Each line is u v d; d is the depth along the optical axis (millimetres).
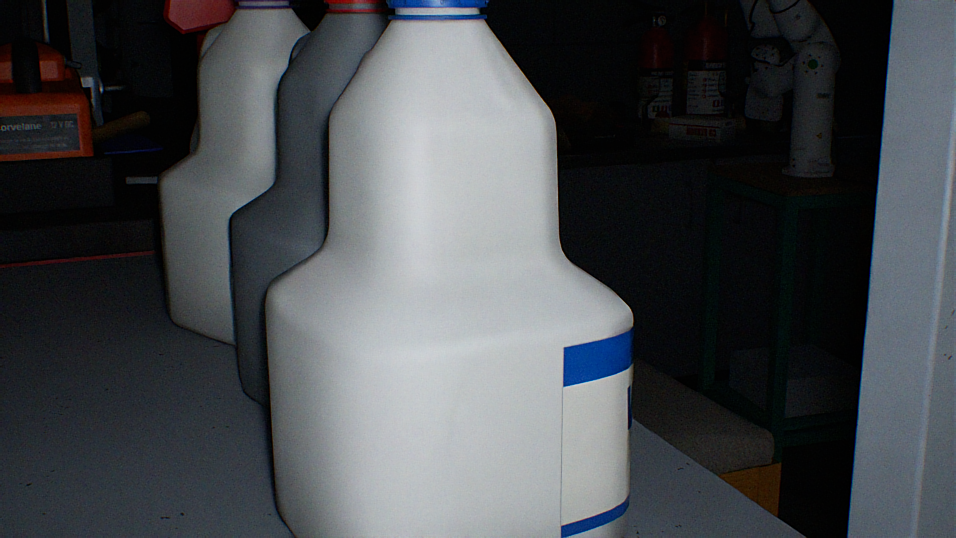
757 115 3061
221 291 807
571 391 474
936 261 392
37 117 1163
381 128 454
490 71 469
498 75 471
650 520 547
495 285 469
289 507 524
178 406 702
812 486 2663
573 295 480
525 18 3291
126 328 866
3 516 556
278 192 678
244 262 678
